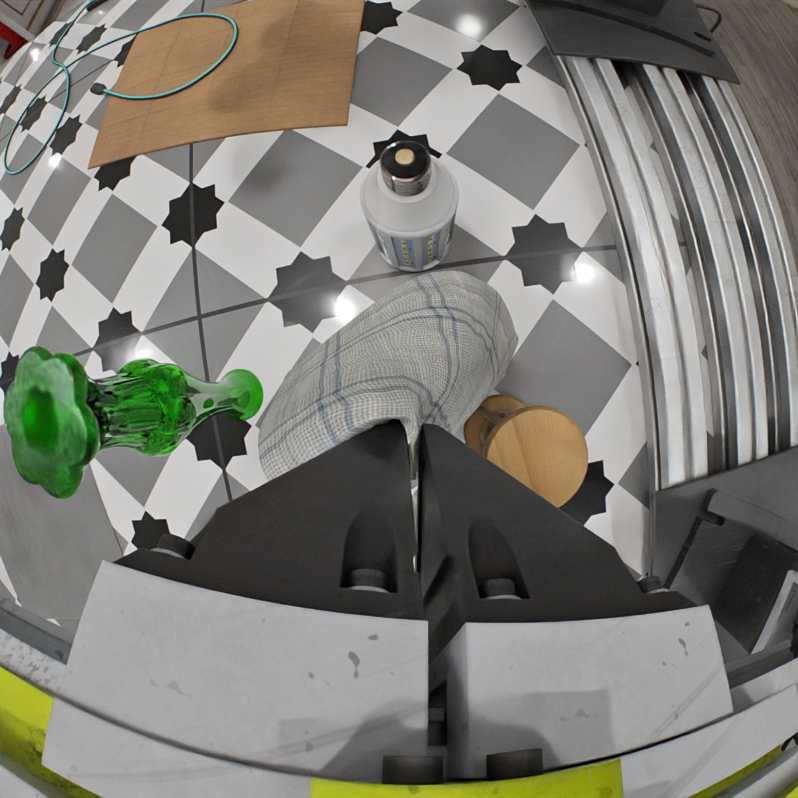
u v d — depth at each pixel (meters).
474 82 0.318
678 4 0.237
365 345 0.128
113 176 0.345
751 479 0.278
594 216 0.319
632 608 0.054
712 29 0.272
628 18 0.247
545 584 0.059
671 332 0.283
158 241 0.346
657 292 0.281
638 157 0.275
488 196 0.325
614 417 0.329
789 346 0.273
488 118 0.320
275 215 0.337
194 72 0.329
